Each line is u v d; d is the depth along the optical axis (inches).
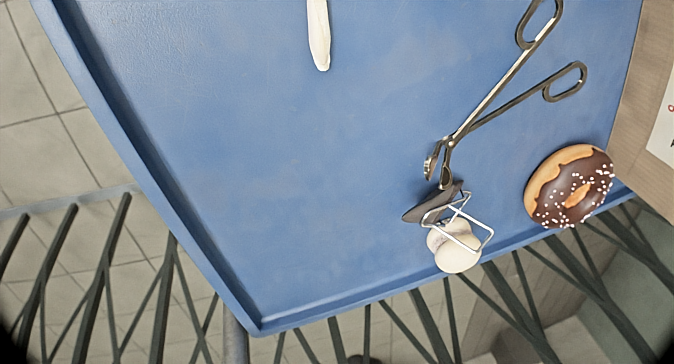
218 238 11.39
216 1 7.61
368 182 11.74
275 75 8.89
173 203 9.72
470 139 11.88
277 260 12.69
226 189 10.40
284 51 8.61
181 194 10.08
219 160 9.81
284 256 12.67
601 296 23.12
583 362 93.60
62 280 43.96
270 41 8.39
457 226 13.52
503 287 24.98
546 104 11.95
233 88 8.79
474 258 12.93
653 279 75.50
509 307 24.23
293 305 14.52
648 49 10.97
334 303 14.69
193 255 10.71
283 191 11.01
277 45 8.49
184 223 10.07
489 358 99.88
